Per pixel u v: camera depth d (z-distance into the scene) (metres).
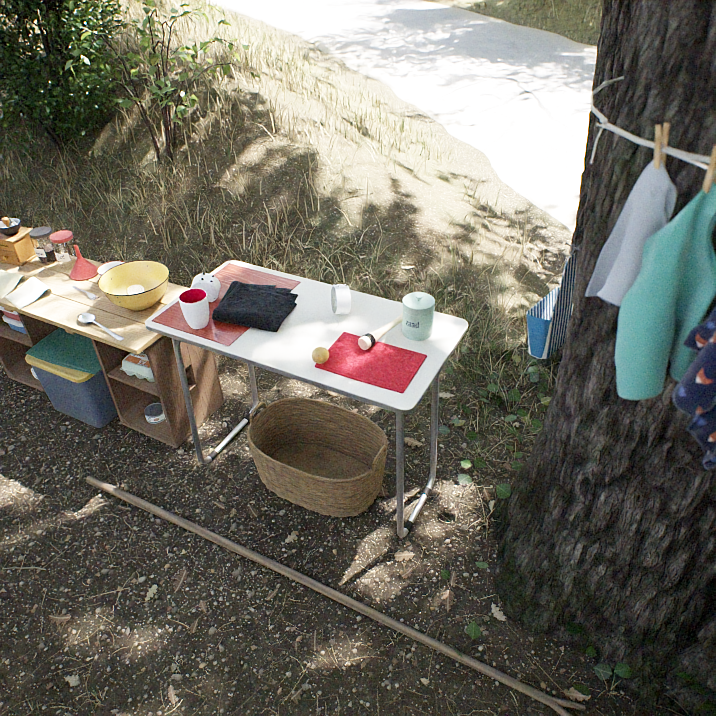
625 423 1.341
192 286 1.907
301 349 1.751
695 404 0.945
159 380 2.190
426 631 1.791
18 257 2.487
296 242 3.093
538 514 1.703
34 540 2.078
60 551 2.030
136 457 2.363
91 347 2.453
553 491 1.615
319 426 2.333
